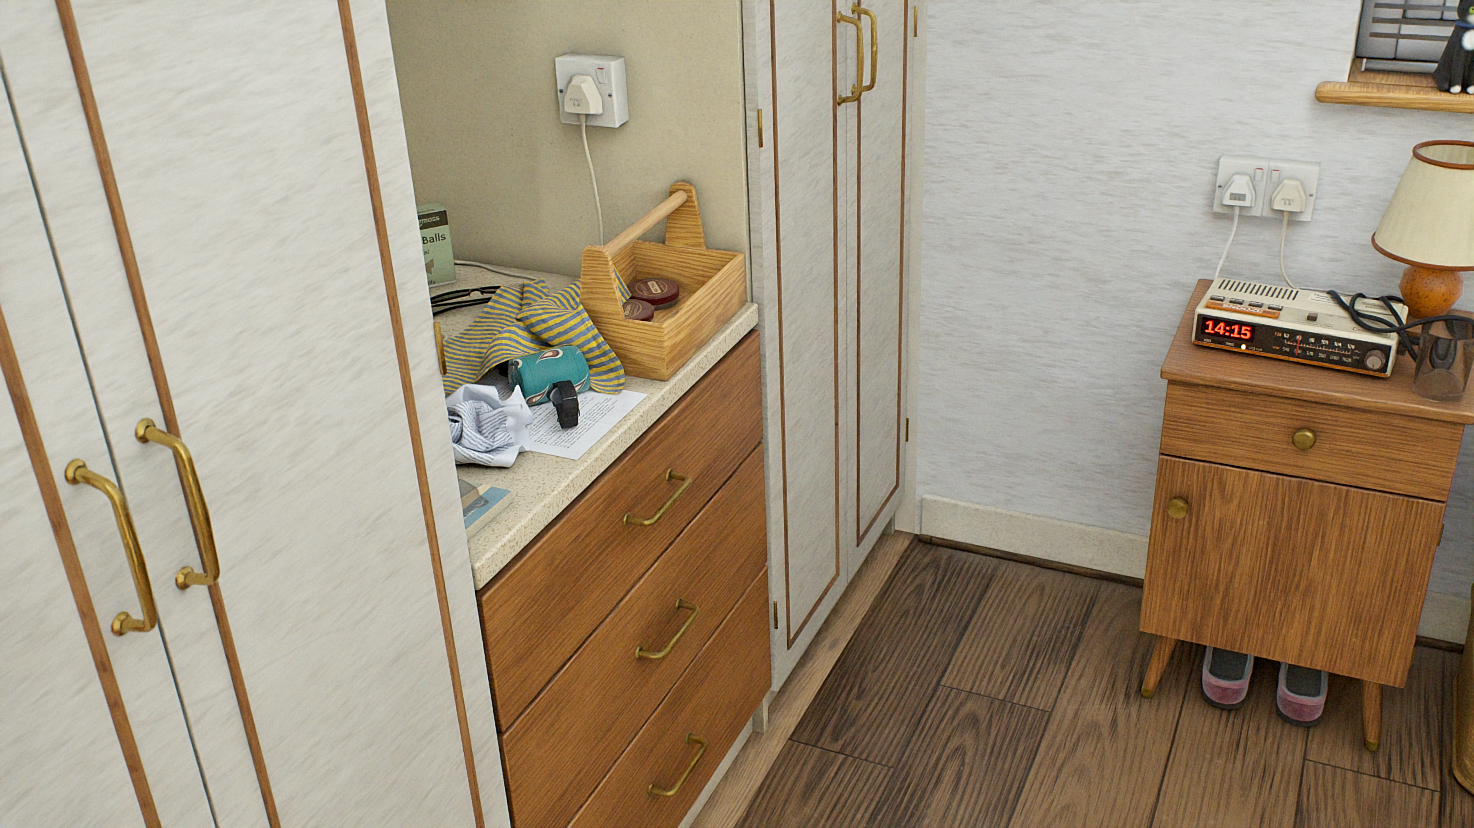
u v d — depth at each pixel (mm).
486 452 1554
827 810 2101
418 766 1313
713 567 1901
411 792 1310
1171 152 2229
